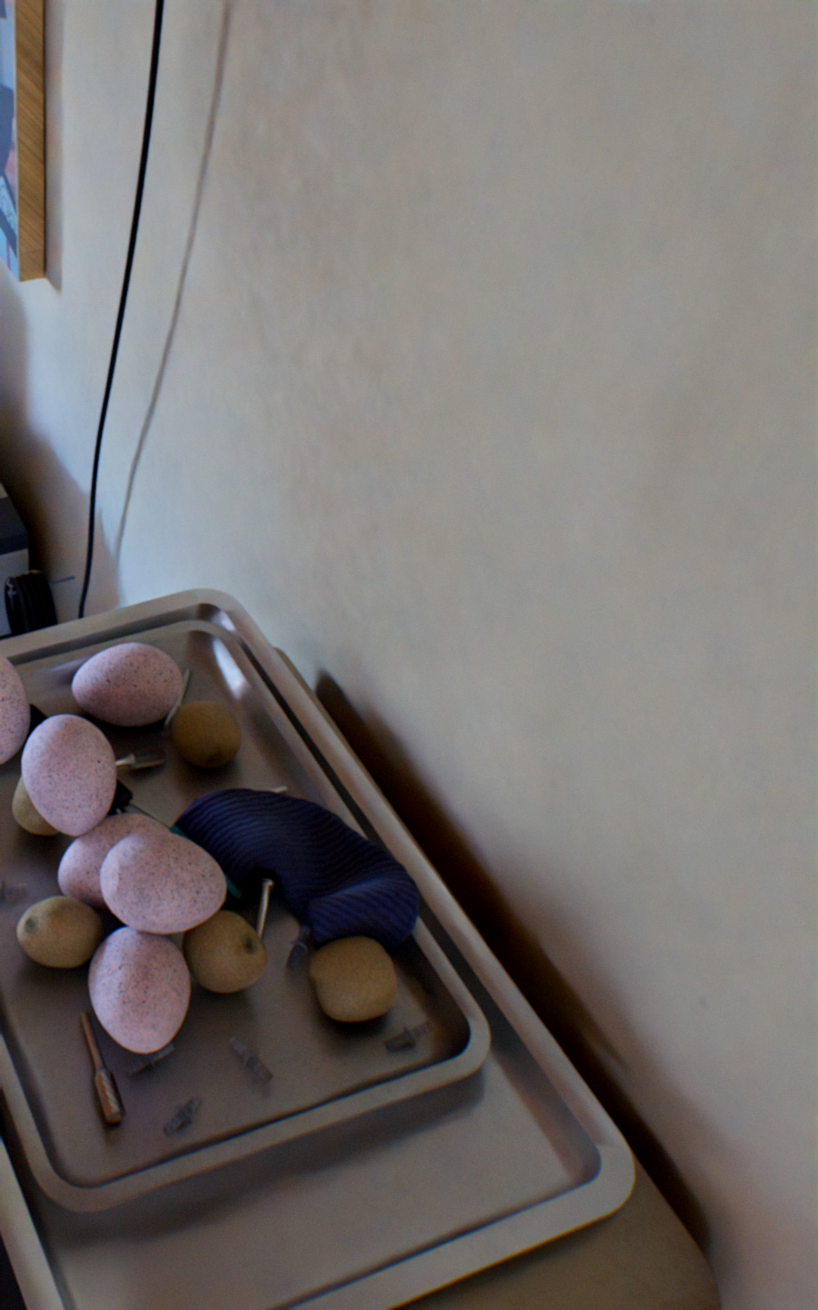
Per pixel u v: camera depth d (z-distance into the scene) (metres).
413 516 0.896
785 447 0.592
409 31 0.778
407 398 0.870
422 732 0.949
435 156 0.783
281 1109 0.799
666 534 0.674
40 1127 0.784
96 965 0.820
